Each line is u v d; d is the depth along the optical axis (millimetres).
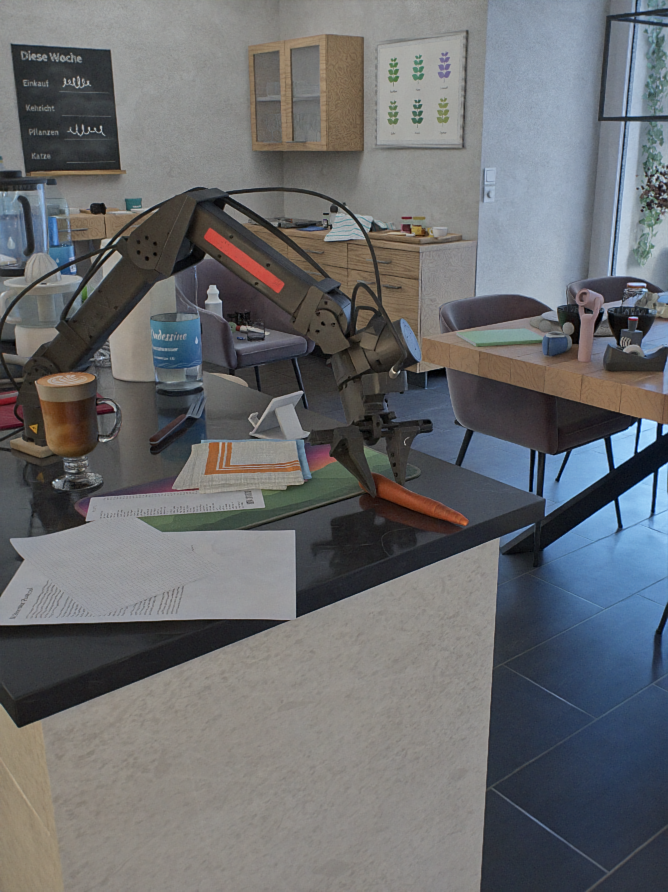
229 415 1474
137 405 1533
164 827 867
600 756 2009
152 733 829
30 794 835
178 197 1116
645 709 2174
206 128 5834
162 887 886
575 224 5486
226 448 1266
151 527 1039
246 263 1141
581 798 1881
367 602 970
